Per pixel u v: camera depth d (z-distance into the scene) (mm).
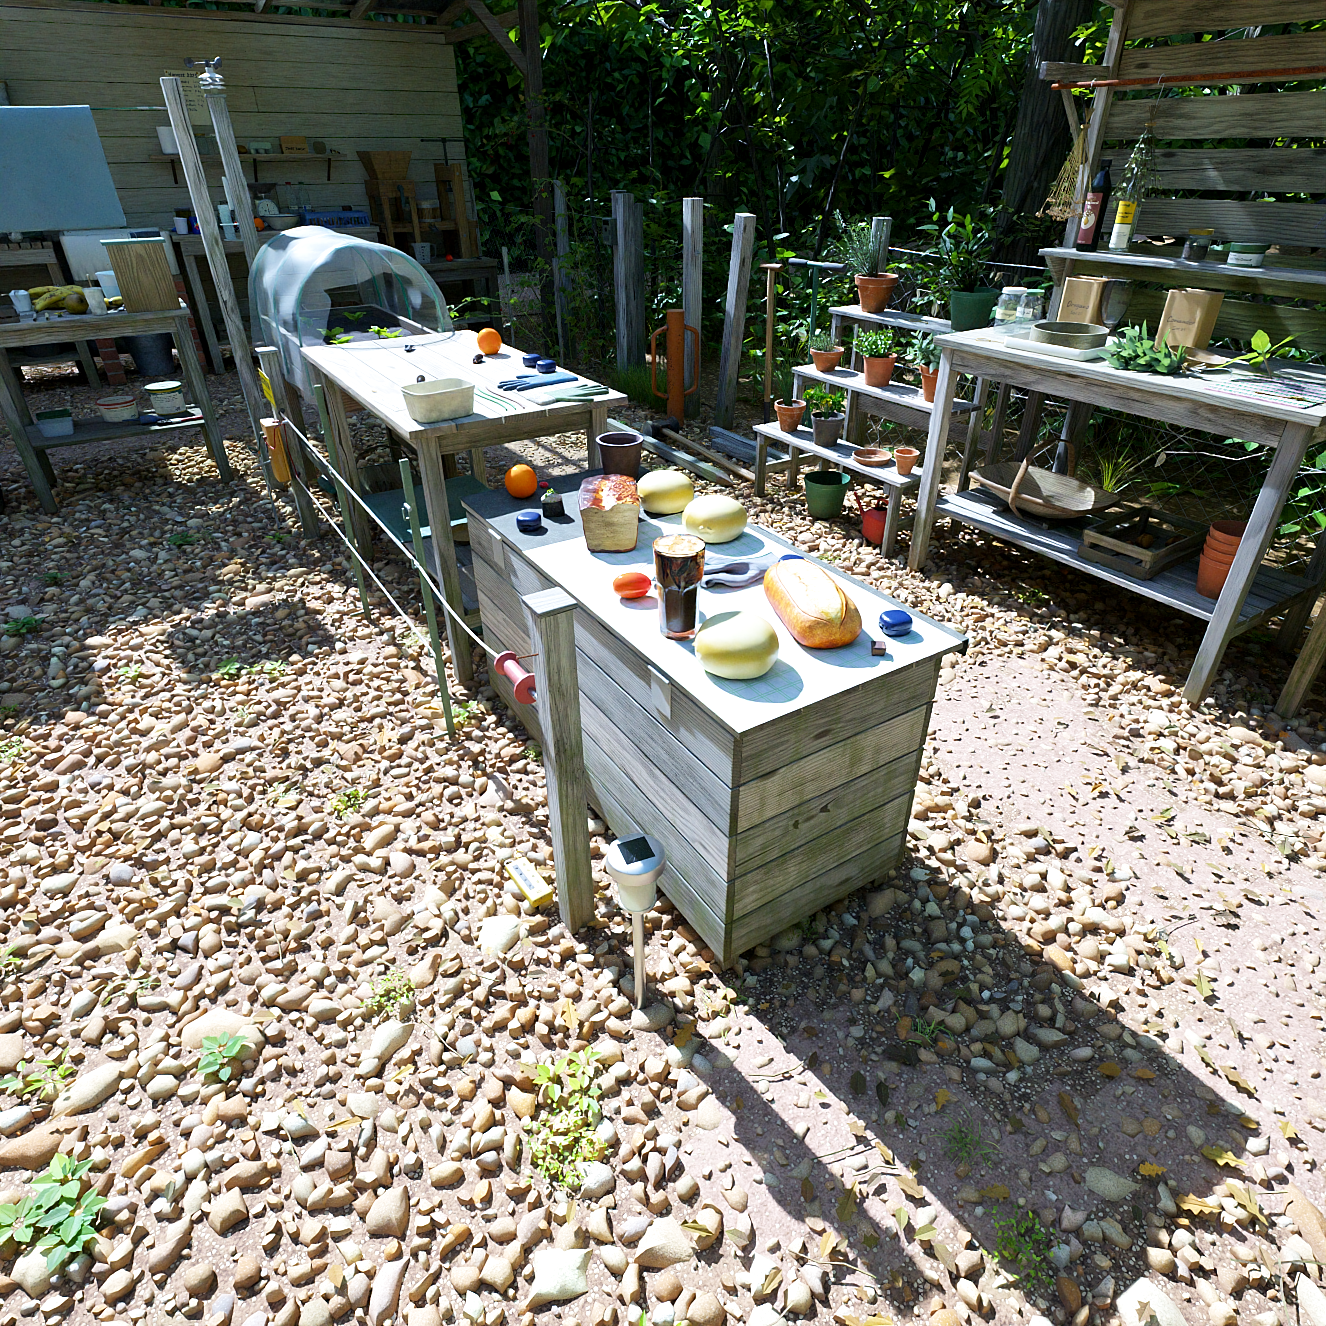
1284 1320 1103
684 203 4257
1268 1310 1113
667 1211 1220
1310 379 2126
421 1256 1162
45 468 3827
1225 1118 1316
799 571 1468
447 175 6225
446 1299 1117
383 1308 1105
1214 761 2087
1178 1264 1148
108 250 3274
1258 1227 1188
